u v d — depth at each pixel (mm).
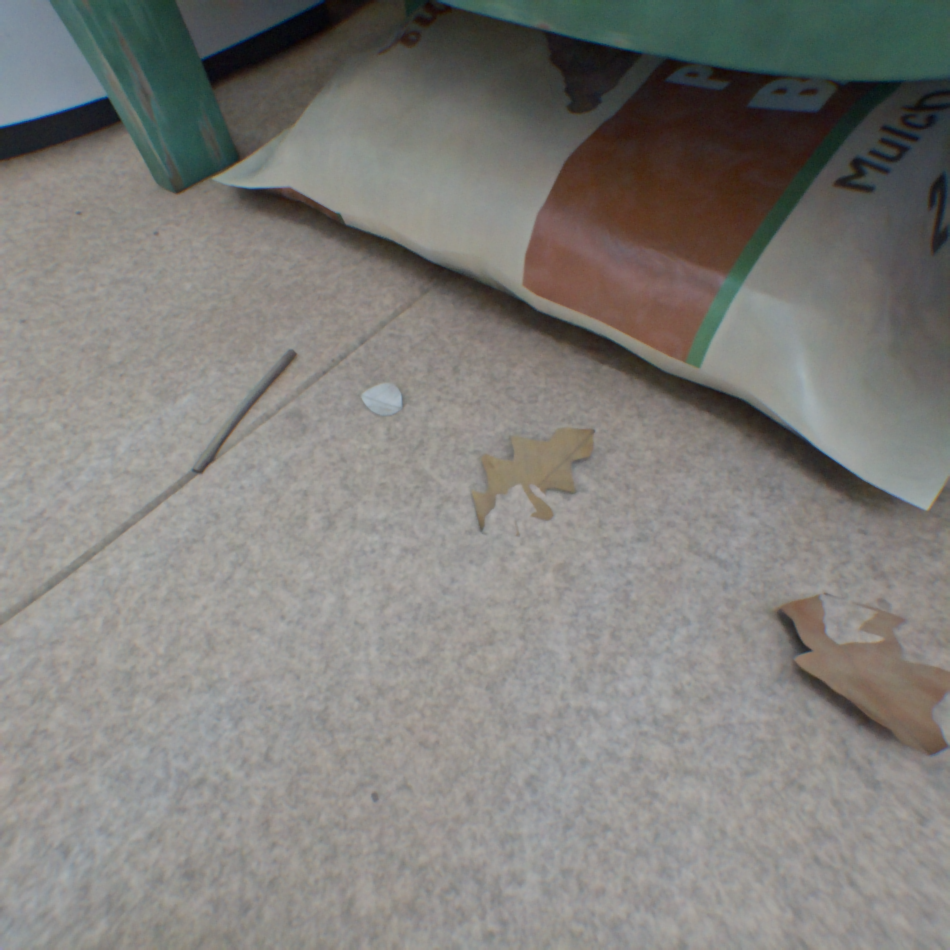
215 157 674
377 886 290
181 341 525
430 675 345
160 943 287
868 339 382
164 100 613
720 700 329
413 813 306
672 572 373
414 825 303
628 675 339
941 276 430
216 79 814
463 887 288
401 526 404
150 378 500
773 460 417
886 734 317
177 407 480
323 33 884
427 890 288
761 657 341
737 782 307
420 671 347
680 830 296
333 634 363
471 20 529
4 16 655
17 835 317
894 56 233
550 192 425
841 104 395
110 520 421
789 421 383
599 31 280
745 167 392
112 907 296
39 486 442
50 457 457
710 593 364
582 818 301
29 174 689
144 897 297
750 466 415
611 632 354
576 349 492
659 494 407
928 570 366
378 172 497
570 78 477
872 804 301
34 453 460
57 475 447
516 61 483
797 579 366
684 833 295
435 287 548
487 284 509
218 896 293
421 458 436
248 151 710
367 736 329
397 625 364
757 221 379
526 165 438
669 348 413
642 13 266
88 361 516
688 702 329
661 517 396
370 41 864
